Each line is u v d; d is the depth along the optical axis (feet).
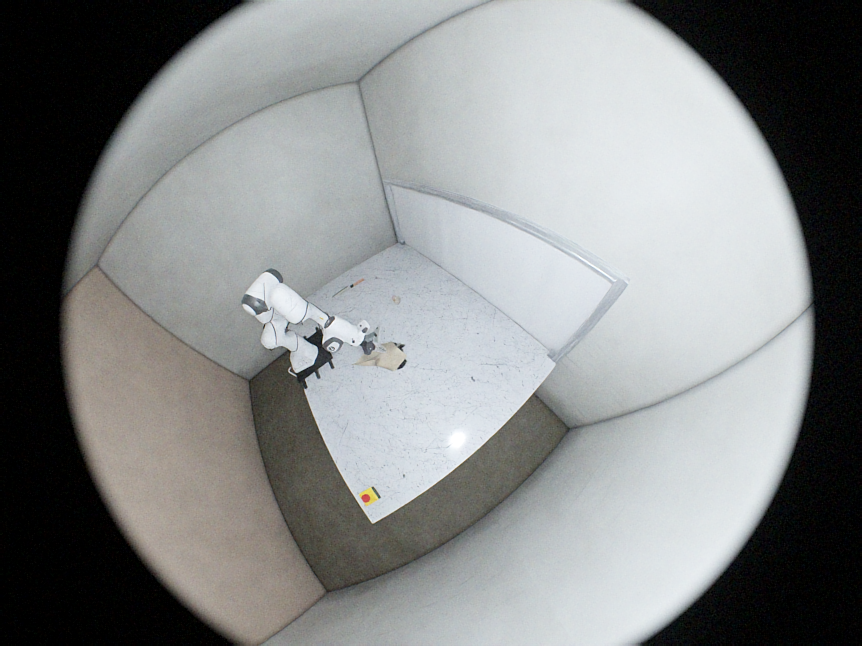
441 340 3.670
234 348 5.218
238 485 2.820
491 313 3.914
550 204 2.098
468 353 3.464
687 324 1.163
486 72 1.200
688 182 0.558
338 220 5.479
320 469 4.496
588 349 2.881
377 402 3.090
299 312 2.124
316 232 5.249
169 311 2.637
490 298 3.963
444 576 1.821
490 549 2.076
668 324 1.414
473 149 2.386
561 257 2.107
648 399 2.004
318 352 3.666
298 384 6.233
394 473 2.413
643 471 1.201
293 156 3.240
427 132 2.737
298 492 3.979
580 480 2.230
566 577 0.716
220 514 1.628
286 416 5.507
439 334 3.750
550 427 4.730
